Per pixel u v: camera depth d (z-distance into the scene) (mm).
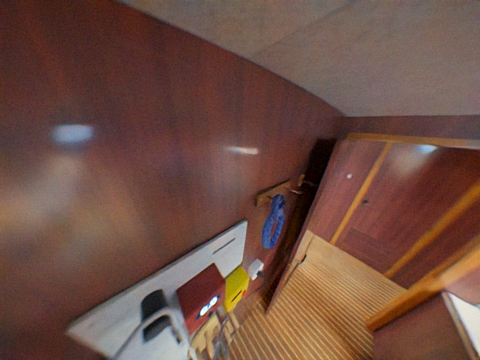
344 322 1170
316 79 296
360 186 1607
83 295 170
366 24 130
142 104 144
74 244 145
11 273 119
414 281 1389
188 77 165
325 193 655
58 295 151
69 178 125
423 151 1168
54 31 92
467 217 1055
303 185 774
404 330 853
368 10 114
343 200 1793
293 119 398
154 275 234
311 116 487
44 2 86
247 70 222
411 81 279
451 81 266
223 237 342
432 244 1237
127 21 114
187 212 245
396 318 961
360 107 617
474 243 652
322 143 737
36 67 93
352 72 249
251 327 1117
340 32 143
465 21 120
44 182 115
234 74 208
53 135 109
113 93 125
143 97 142
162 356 353
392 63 207
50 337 160
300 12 119
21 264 122
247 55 199
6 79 86
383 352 914
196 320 267
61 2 90
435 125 662
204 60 171
